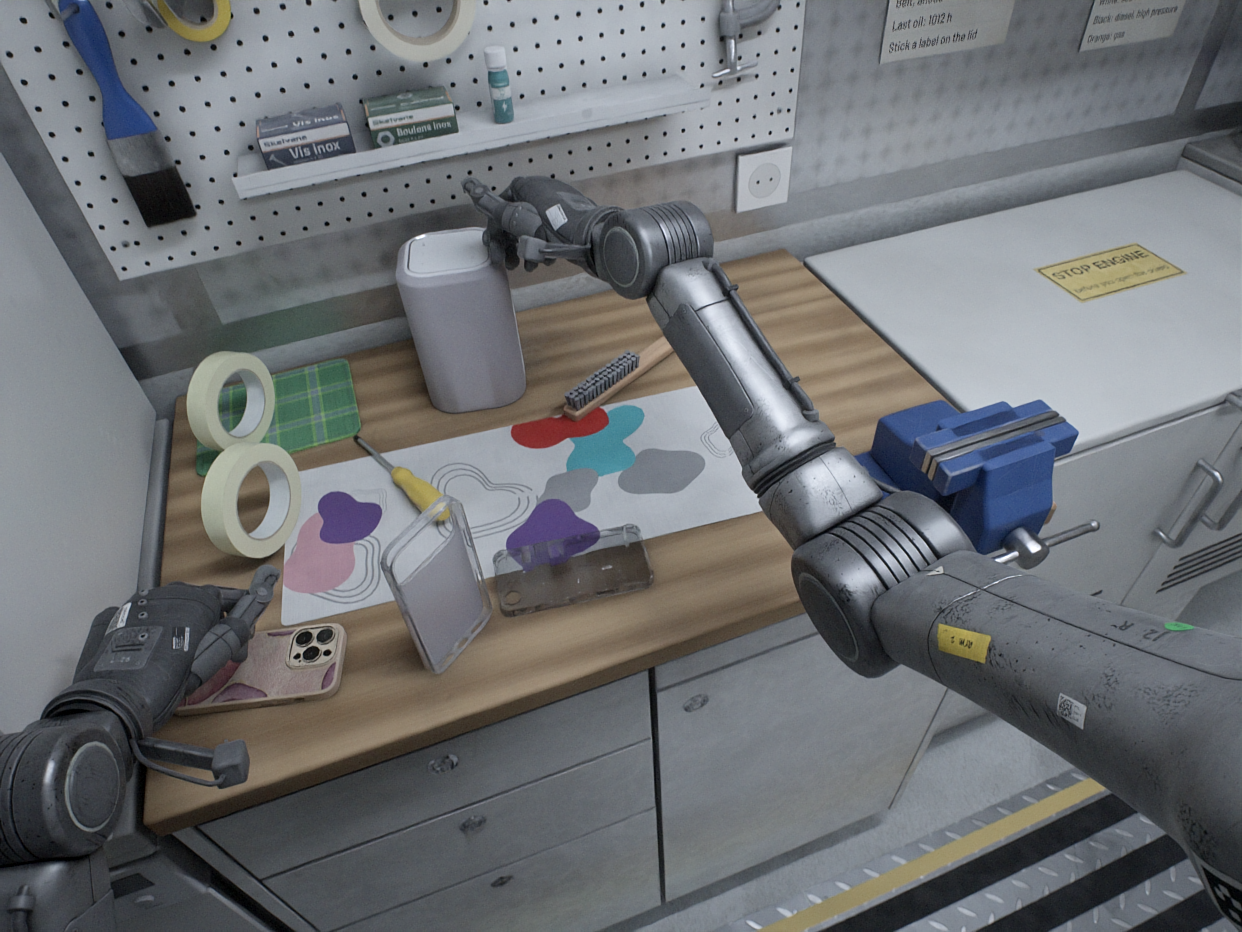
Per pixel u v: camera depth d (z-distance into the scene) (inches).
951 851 54.99
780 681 33.86
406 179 35.67
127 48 28.66
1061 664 13.55
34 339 27.76
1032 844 54.96
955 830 56.04
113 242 32.94
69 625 24.64
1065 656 13.62
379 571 30.55
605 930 52.64
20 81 28.10
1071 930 50.90
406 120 31.09
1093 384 36.89
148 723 19.45
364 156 30.72
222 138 31.85
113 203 31.95
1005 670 14.66
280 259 36.94
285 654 27.54
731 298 24.00
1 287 26.35
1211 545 49.03
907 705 41.40
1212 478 39.43
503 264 33.43
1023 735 60.93
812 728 38.75
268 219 34.65
